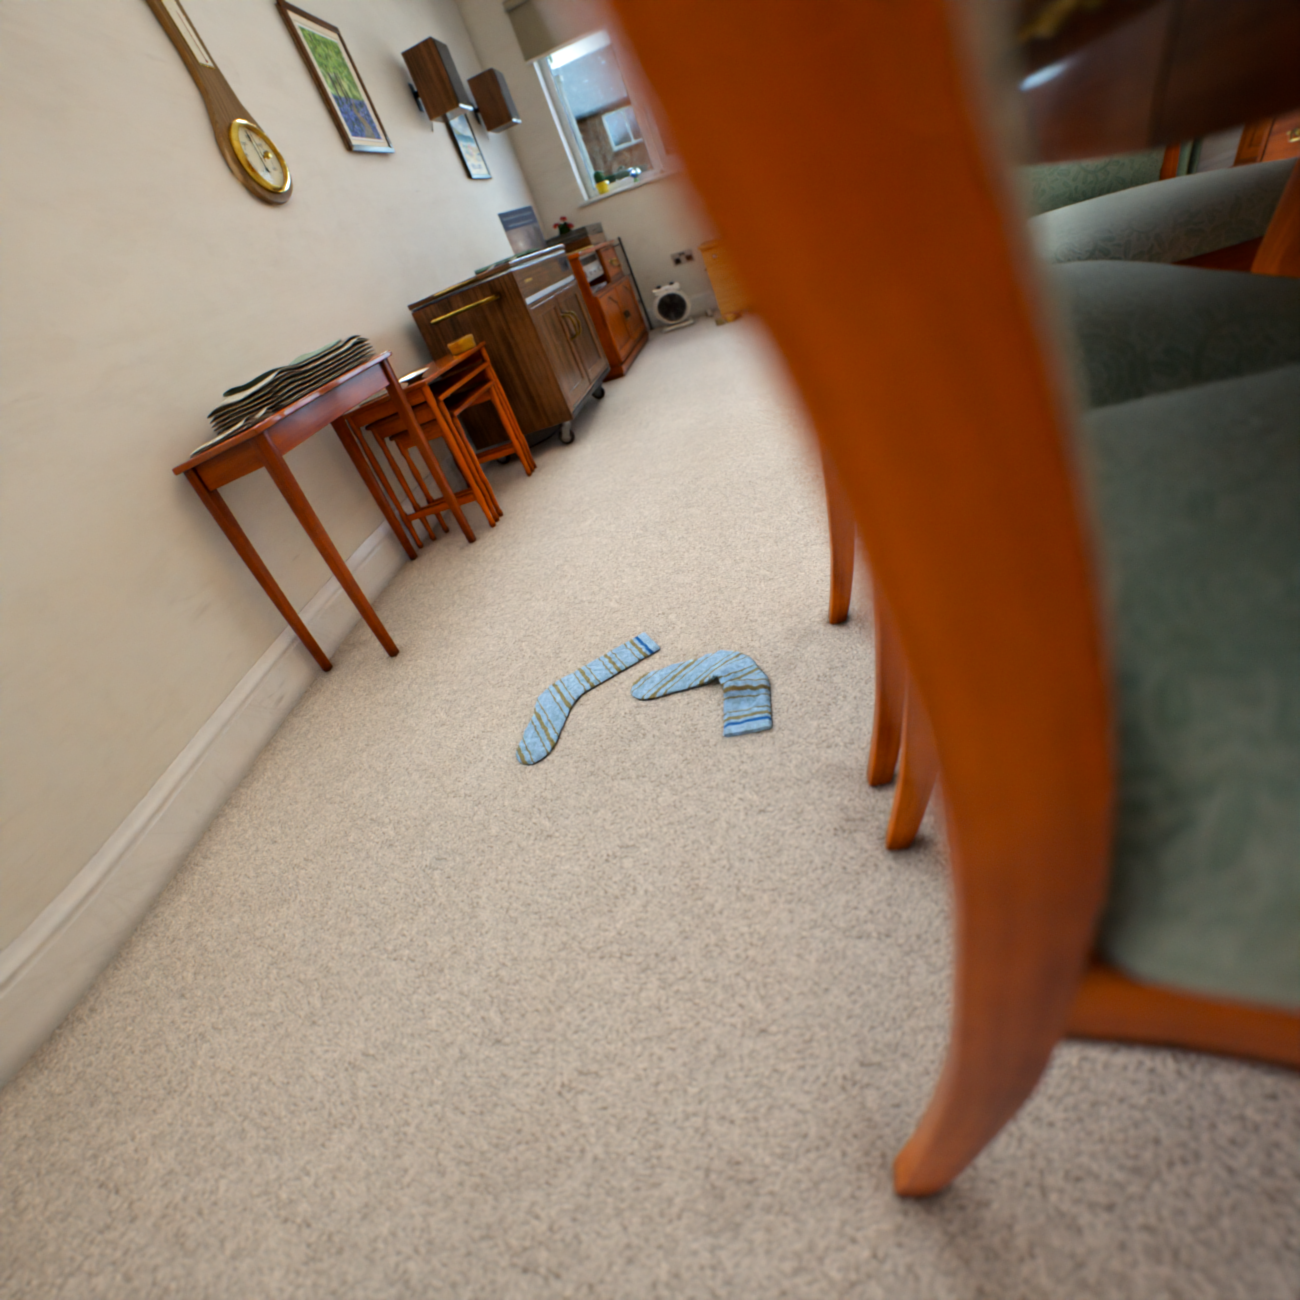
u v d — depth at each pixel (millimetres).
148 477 1238
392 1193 576
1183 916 175
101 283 1181
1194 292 493
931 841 726
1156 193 891
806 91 65
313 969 850
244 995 843
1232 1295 377
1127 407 363
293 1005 807
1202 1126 432
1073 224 909
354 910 924
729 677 1066
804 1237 457
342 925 906
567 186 3748
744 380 2494
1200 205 813
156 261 1305
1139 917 185
